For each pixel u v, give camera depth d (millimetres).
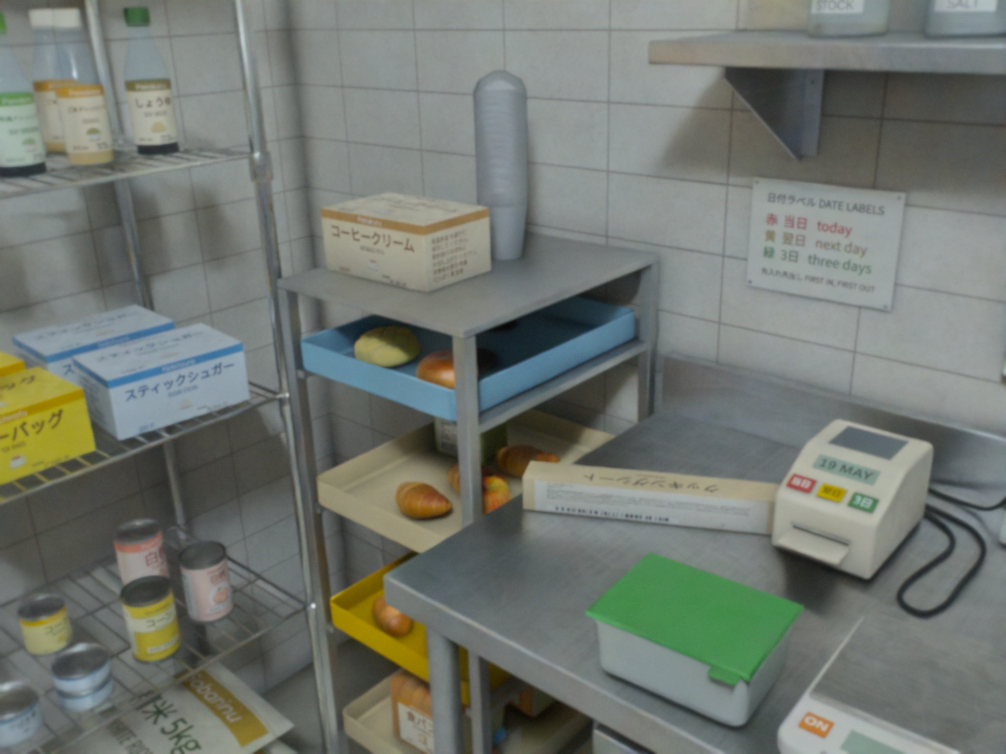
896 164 1153
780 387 1325
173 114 1289
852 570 1033
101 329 1468
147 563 1590
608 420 1580
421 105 1648
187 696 1717
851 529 1018
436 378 1245
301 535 1533
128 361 1334
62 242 1581
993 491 1172
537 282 1278
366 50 1698
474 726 1334
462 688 1337
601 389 1570
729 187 1309
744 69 1068
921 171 1137
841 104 1175
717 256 1353
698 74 1289
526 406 1240
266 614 2106
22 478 1620
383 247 1274
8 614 1655
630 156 1399
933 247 1154
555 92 1454
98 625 1794
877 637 897
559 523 1165
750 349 1363
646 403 1472
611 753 901
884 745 782
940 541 1103
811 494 1052
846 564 1035
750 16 1205
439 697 1128
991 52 838
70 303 1614
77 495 1703
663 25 1302
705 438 1372
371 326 1452
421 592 1039
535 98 1482
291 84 1847
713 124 1297
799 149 1221
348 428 2085
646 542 1119
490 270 1338
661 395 1492
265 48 1787
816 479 1064
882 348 1233
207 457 1895
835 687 835
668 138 1349
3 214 1501
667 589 913
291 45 1828
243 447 1956
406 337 1347
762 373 1361
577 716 1573
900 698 820
